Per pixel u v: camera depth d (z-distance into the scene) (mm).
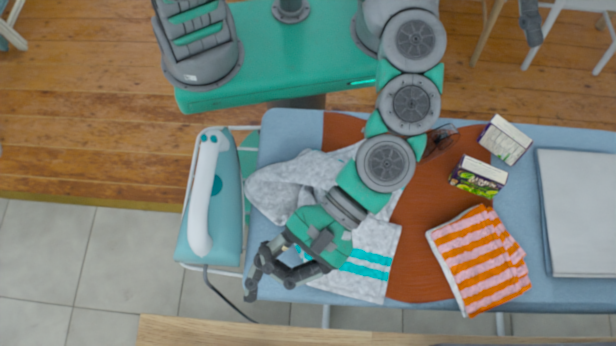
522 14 486
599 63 1986
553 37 2138
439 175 855
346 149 873
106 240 1707
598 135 894
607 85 2019
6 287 1623
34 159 1854
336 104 1964
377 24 548
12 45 2124
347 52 995
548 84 2016
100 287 1630
